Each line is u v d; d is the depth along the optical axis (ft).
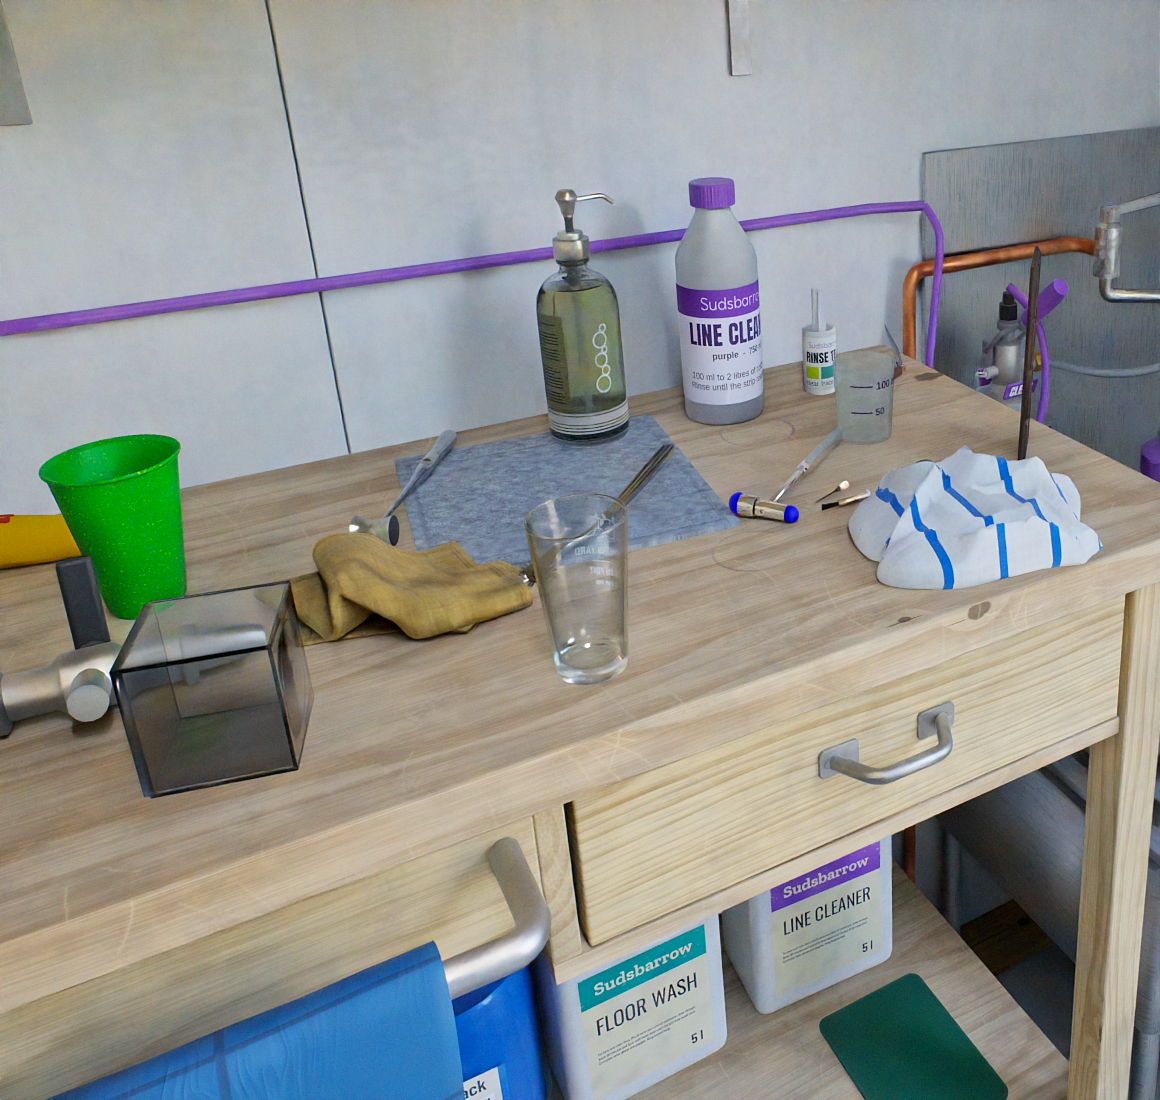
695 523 3.107
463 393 3.753
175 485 2.693
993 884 5.931
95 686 2.259
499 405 3.828
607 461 3.492
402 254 3.530
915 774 2.941
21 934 1.842
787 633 2.630
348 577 2.563
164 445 2.754
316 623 2.633
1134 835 3.498
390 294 3.545
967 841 5.126
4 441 3.134
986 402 3.955
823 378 4.015
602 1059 4.000
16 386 3.112
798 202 4.191
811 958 4.459
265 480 3.427
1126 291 4.734
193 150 3.166
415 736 2.298
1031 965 5.671
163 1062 1.851
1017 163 4.620
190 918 1.967
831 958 4.511
